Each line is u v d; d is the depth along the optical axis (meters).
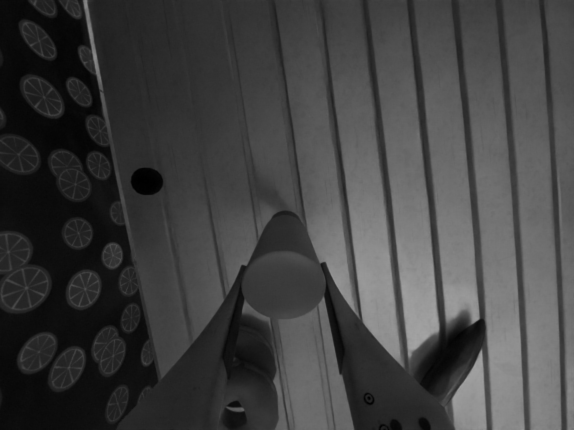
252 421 0.240
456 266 0.307
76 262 0.222
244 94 0.287
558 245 0.311
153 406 0.094
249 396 0.235
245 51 0.283
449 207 0.301
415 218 0.302
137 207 0.296
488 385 0.324
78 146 0.243
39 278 0.188
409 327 0.313
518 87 0.291
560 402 0.325
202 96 0.286
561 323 0.320
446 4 0.282
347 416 0.322
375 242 0.303
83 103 0.257
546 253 0.308
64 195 0.220
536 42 0.287
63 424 0.188
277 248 0.153
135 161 0.291
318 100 0.289
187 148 0.291
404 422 0.087
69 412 0.194
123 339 0.265
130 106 0.286
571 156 0.298
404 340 0.318
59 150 0.221
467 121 0.297
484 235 0.304
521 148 0.296
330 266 0.305
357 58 0.285
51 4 0.233
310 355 0.314
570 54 0.288
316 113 0.290
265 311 0.166
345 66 0.286
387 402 0.094
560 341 0.324
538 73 0.290
